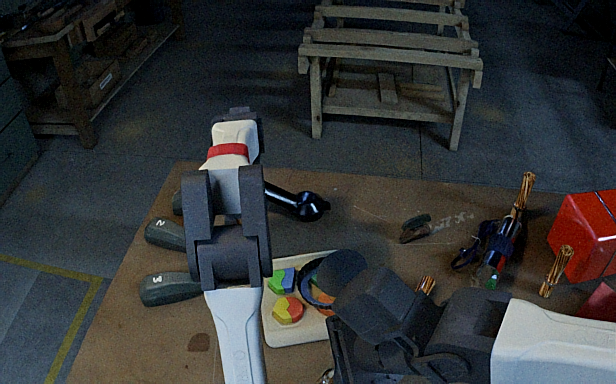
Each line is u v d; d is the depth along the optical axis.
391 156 2.440
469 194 1.045
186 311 0.845
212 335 0.805
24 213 2.241
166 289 0.835
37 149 2.528
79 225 2.158
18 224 2.179
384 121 2.684
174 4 3.511
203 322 0.826
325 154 2.474
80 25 2.228
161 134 2.698
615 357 0.275
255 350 0.501
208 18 4.111
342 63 2.868
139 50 3.219
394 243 0.948
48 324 1.721
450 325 0.367
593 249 0.744
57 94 2.630
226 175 0.512
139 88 3.160
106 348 0.782
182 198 0.486
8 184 2.285
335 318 0.527
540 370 0.318
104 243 2.063
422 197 1.045
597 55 3.474
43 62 2.964
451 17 2.391
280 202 0.981
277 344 0.779
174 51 3.592
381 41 2.211
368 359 0.475
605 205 0.793
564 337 0.310
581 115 2.719
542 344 0.316
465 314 0.369
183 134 2.682
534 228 0.953
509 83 3.019
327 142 2.552
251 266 0.490
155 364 0.760
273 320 0.807
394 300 0.403
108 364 0.757
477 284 0.857
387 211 1.017
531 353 0.316
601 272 0.805
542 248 0.909
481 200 1.028
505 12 4.137
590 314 0.723
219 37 3.734
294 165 2.417
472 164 2.368
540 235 0.937
